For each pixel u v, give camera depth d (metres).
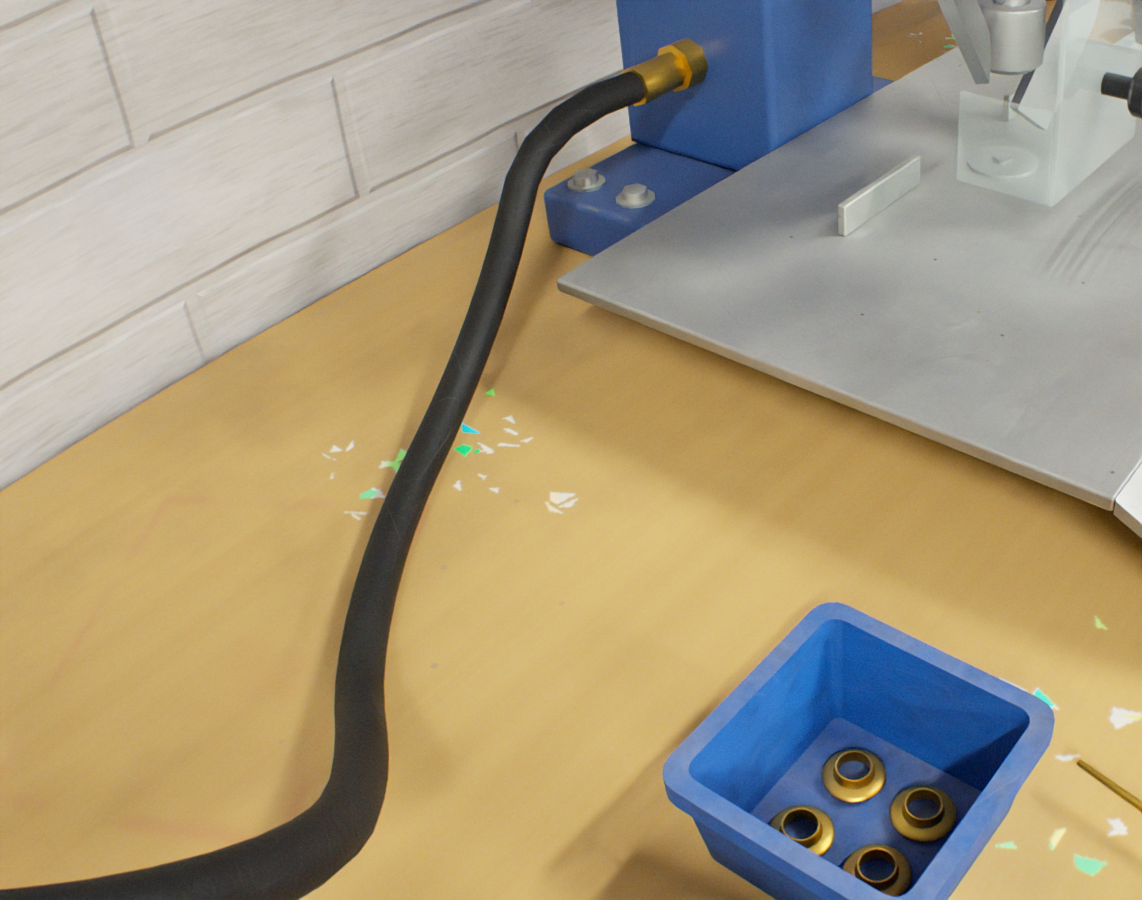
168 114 0.467
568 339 0.517
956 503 0.423
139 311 0.485
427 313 0.539
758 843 0.266
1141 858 0.302
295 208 0.540
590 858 0.306
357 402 0.482
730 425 0.463
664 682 0.358
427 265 0.576
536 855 0.307
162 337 0.500
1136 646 0.364
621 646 0.370
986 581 0.390
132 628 0.374
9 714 0.340
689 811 0.279
